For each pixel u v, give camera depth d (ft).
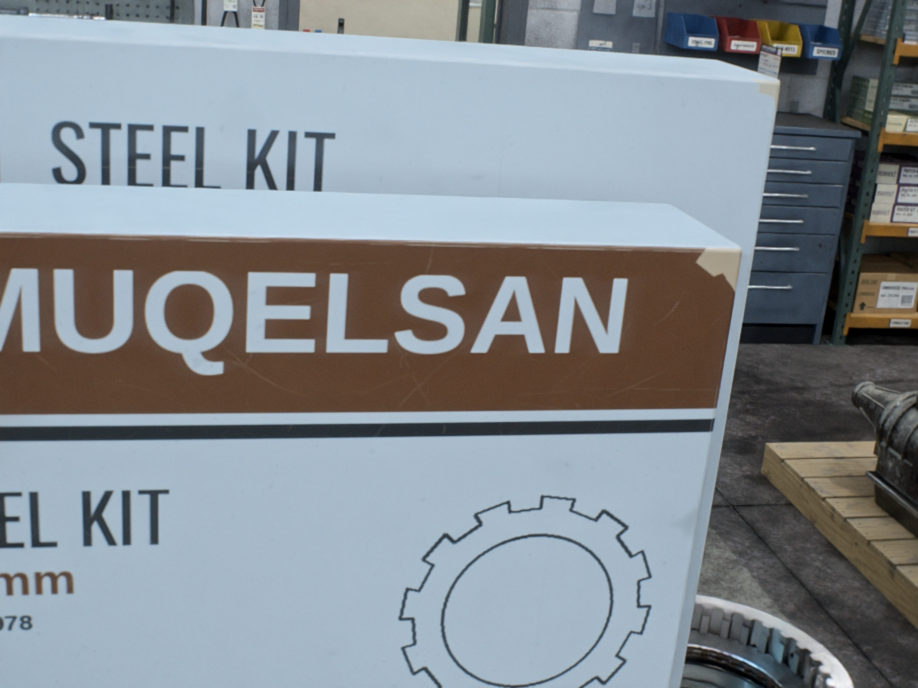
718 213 1.183
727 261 0.978
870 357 17.194
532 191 1.140
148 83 1.044
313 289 0.909
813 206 17.465
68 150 1.049
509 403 0.977
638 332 0.981
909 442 11.153
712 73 1.144
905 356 17.372
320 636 1.010
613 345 0.980
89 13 15.345
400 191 1.117
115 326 0.885
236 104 1.063
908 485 11.130
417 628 1.029
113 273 0.872
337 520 0.978
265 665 1.008
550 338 0.966
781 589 10.664
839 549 11.436
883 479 11.544
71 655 0.966
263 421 0.936
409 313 0.933
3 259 0.852
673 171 1.160
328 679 1.026
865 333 18.295
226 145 1.074
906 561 10.590
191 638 0.985
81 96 1.037
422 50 1.118
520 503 1.010
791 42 16.581
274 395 0.931
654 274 0.967
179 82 1.048
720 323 0.995
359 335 0.930
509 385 0.972
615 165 1.147
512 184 1.134
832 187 16.679
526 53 1.174
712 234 1.010
